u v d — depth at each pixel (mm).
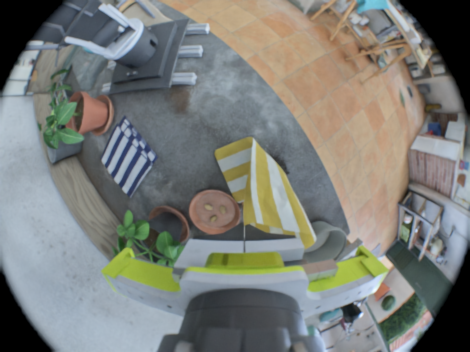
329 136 1030
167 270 73
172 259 202
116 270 61
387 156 1002
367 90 827
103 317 147
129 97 254
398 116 826
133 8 148
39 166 169
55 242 154
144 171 297
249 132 271
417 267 681
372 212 1222
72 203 237
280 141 272
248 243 86
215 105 258
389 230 1303
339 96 905
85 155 305
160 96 254
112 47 119
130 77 202
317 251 340
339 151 1060
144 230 205
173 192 320
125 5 126
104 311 162
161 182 314
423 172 723
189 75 221
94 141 290
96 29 54
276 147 276
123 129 276
